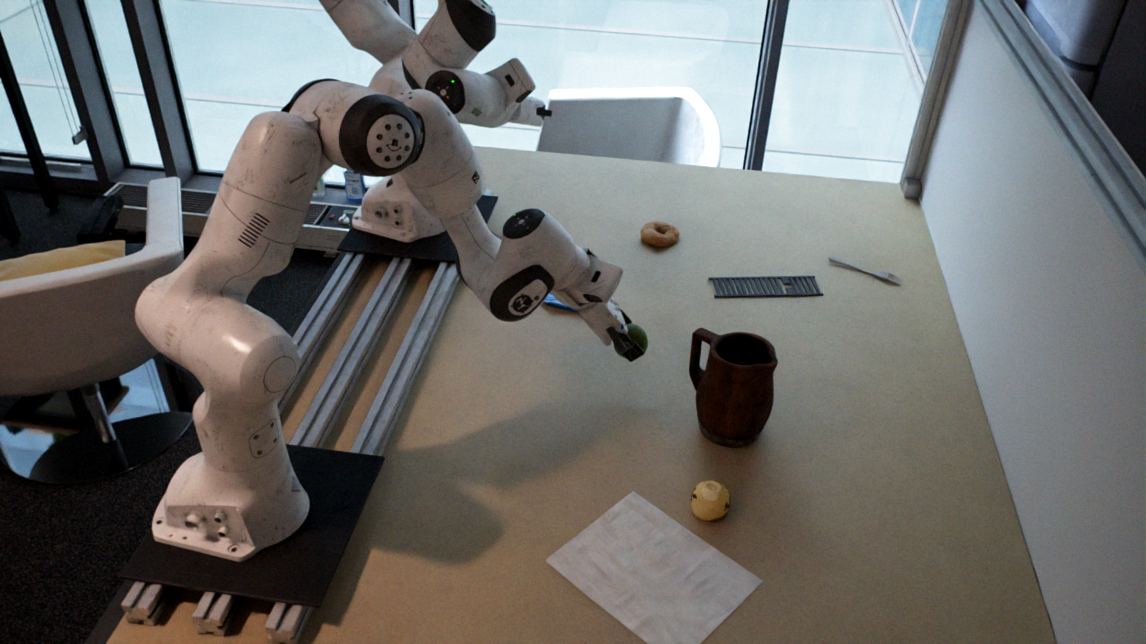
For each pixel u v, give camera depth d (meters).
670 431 1.642
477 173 1.335
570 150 3.414
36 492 2.662
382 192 2.037
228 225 1.144
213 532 1.356
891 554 1.431
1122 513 1.170
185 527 1.366
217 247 1.149
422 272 2.031
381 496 1.506
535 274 1.461
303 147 1.154
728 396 1.542
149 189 2.738
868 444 1.626
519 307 1.477
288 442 1.601
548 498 1.510
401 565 1.396
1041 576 1.386
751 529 1.466
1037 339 1.498
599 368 1.778
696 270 2.059
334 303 1.863
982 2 1.872
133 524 2.575
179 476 1.363
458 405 1.686
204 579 1.312
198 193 3.809
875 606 1.354
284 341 1.156
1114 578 1.172
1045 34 2.320
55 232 3.790
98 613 2.342
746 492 1.529
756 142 3.410
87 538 2.533
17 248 3.688
